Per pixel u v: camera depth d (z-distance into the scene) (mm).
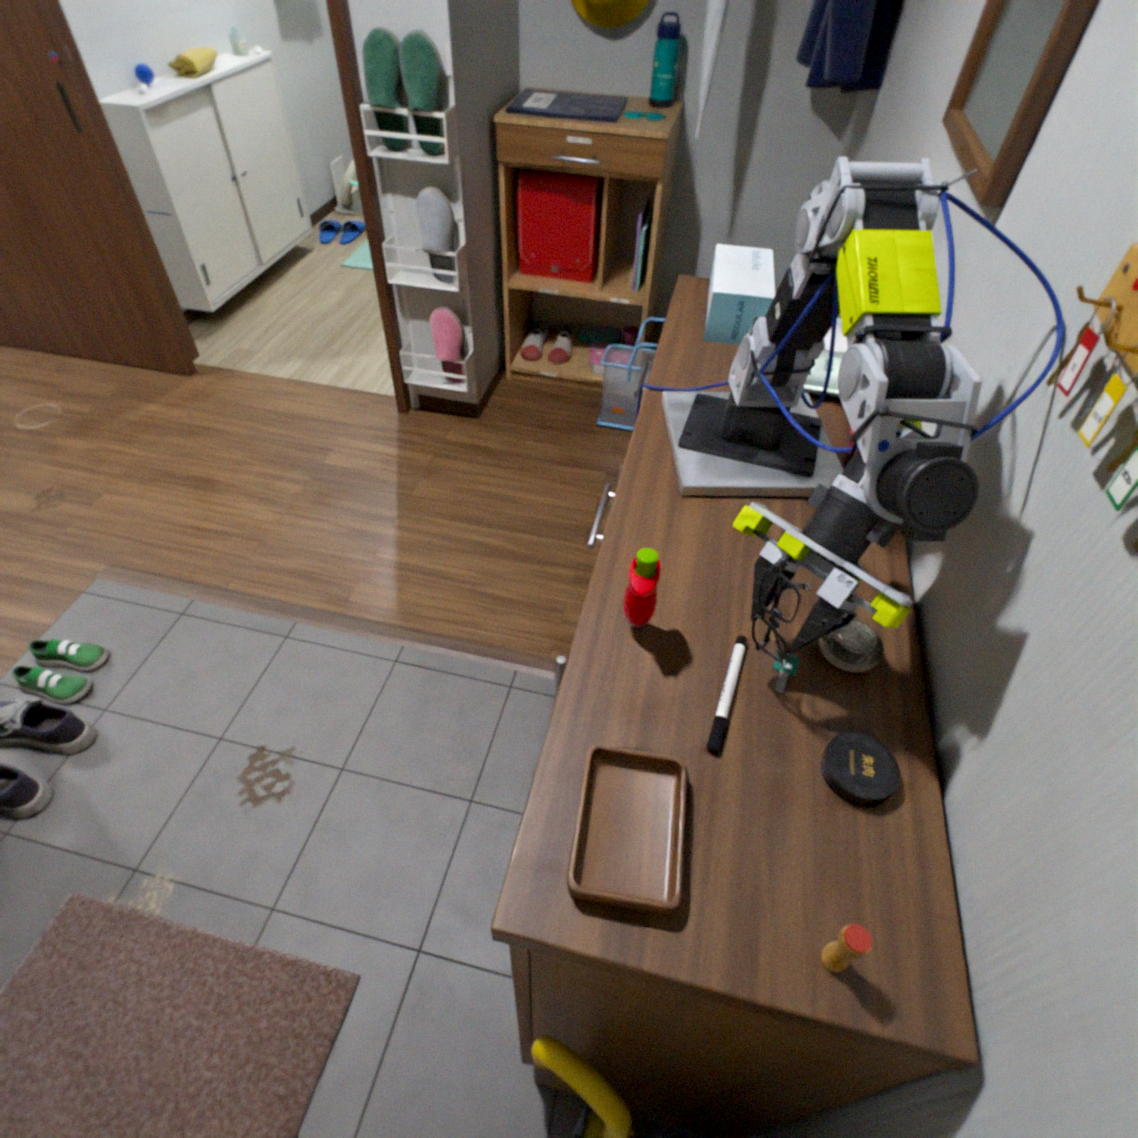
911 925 547
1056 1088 421
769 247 2381
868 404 533
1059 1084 419
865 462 539
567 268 2330
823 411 1033
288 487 2169
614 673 703
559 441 2367
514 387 2588
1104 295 514
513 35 2068
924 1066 535
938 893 564
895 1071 566
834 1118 747
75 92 1921
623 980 565
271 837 1424
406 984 1250
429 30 1653
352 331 2841
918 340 580
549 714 1638
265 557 1962
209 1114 1109
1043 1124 426
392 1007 1225
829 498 597
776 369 826
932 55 1223
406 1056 1177
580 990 623
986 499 671
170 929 1292
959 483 503
